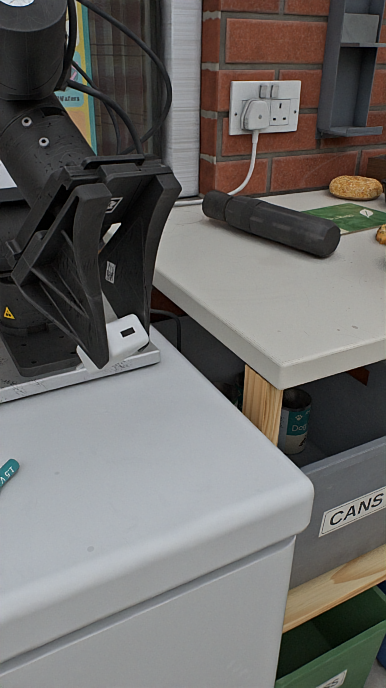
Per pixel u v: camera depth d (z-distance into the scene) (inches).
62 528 15.46
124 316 16.03
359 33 38.53
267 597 18.95
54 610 14.04
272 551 18.05
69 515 15.89
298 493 17.09
